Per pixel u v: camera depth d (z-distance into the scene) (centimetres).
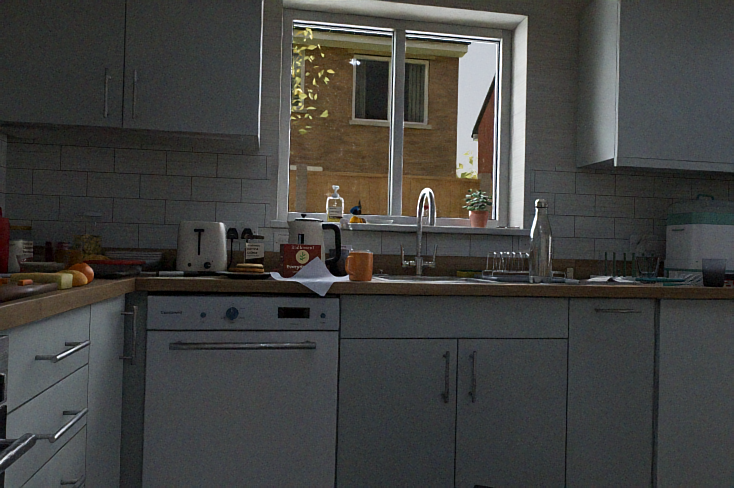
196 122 209.2
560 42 268.2
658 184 275.9
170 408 179.4
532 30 265.9
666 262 257.1
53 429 116.5
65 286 124.0
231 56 211.4
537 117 266.0
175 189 238.4
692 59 243.8
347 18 268.6
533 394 200.8
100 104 203.7
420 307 194.2
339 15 268.0
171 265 236.5
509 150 281.7
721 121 245.9
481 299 197.8
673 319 210.0
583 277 267.4
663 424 209.0
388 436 192.0
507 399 199.2
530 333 200.8
